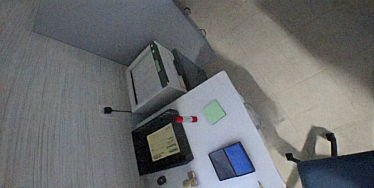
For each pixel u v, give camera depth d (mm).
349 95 693
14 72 419
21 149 353
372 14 635
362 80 655
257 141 406
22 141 365
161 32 839
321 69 804
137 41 839
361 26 670
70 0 496
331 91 756
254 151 407
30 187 329
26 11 537
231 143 455
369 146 598
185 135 564
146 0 625
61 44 645
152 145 687
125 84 916
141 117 887
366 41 652
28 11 546
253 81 1079
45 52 555
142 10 666
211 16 1434
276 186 354
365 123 625
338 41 751
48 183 372
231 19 1279
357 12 685
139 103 756
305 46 877
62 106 526
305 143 809
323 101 778
